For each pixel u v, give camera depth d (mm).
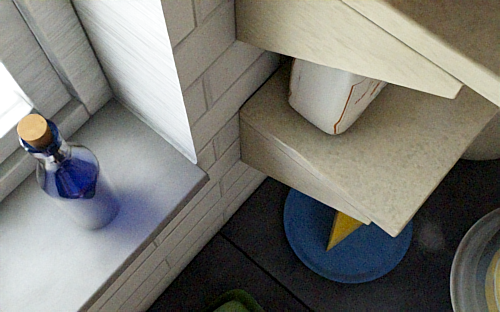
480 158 1069
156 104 646
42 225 689
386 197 667
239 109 710
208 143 705
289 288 1007
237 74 636
